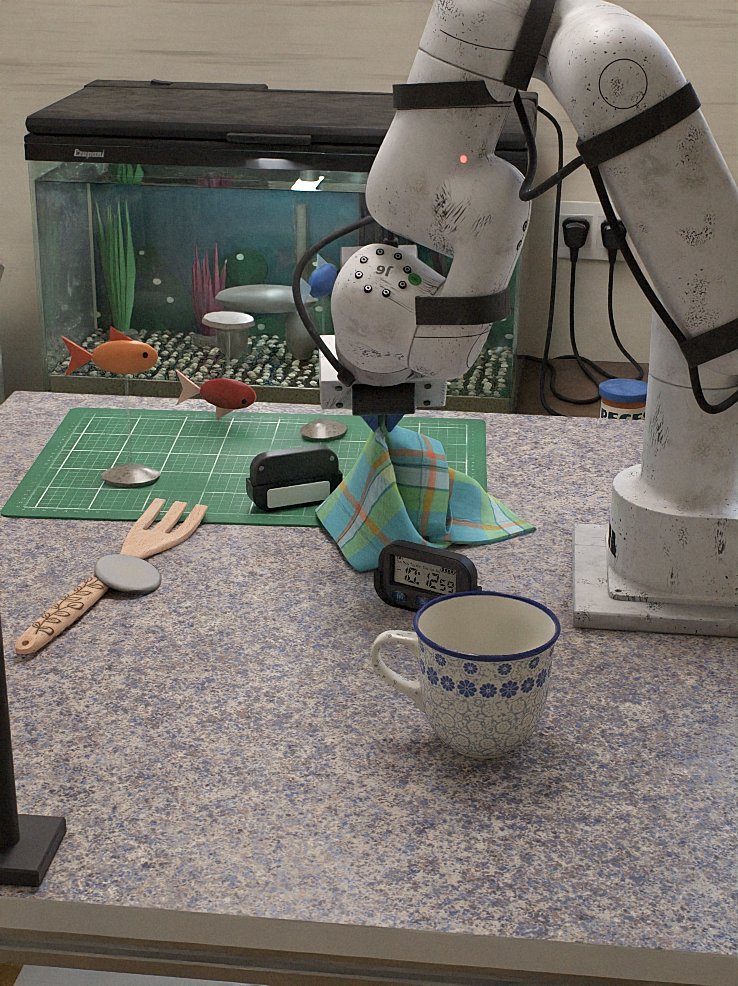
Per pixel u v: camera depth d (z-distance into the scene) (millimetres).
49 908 963
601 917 950
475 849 1012
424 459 1431
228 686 1201
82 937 981
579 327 2288
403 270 1231
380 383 1302
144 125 1906
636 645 1267
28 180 2315
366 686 1203
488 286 1206
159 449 1649
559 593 1352
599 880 983
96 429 1702
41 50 2242
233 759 1107
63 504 1513
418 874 987
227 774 1090
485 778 1088
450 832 1029
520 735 1092
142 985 1786
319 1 2166
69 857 1000
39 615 1306
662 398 1277
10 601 1329
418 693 1119
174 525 1468
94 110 1955
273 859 1000
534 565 1403
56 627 1263
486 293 1209
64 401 1791
